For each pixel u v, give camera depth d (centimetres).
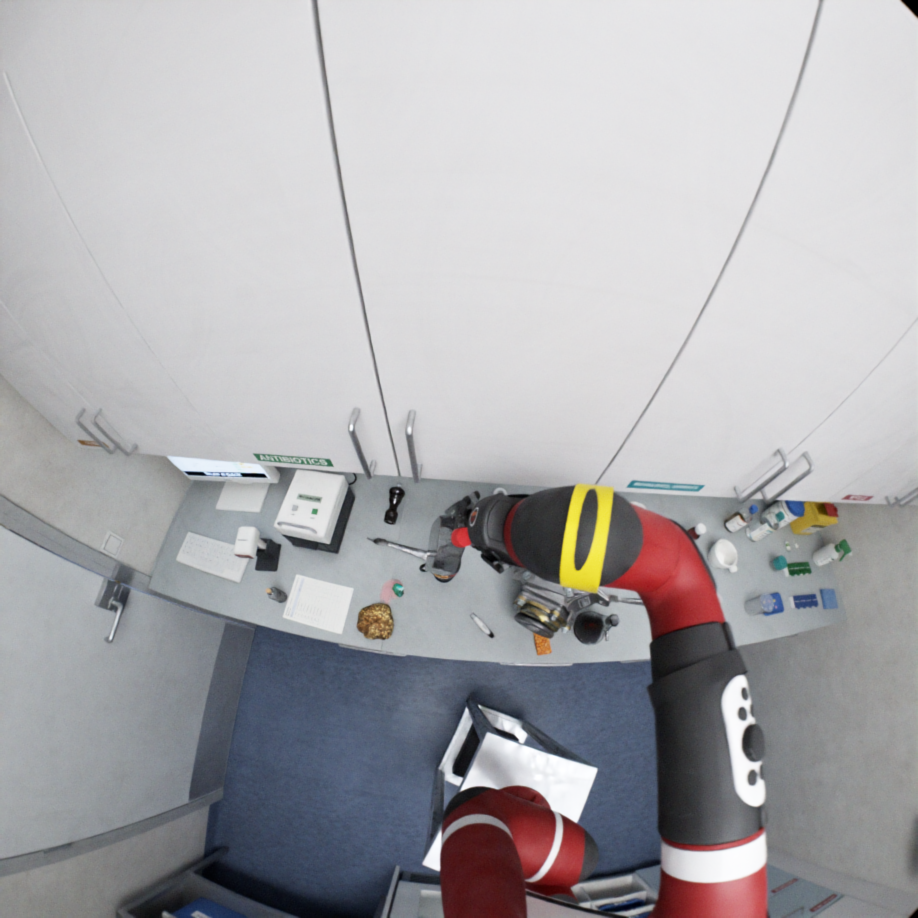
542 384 36.8
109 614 73.1
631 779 113.5
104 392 43.3
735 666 18.3
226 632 137.2
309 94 14.3
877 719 43.2
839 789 43.3
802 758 68.1
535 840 31.4
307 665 154.6
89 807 40.5
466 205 21.6
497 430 44.6
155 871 50.1
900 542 55.4
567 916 19.9
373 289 28.7
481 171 19.2
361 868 91.9
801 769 65.6
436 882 85.0
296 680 149.4
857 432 31.9
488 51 11.9
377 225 23.4
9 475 43.6
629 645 82.8
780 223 16.0
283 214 22.3
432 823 66.0
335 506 96.2
